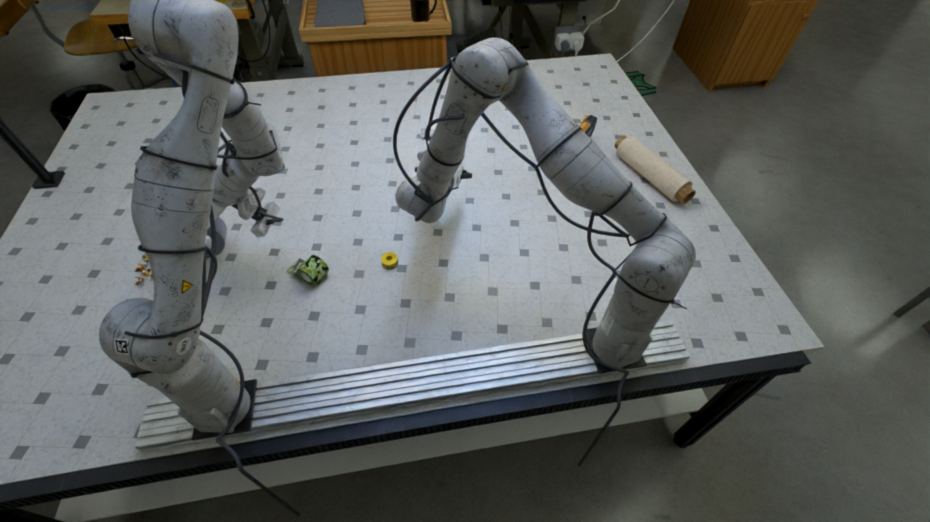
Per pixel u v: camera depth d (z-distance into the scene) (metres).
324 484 1.534
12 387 0.968
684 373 1.004
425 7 1.902
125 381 0.977
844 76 3.145
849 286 2.060
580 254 1.205
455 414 0.942
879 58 3.294
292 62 3.132
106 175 1.373
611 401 1.004
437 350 1.028
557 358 0.987
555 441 1.627
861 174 2.527
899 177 2.514
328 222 1.266
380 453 1.371
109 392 0.962
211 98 0.611
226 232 1.182
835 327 1.929
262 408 0.913
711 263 1.191
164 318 0.638
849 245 2.210
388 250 1.206
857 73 3.170
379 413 0.939
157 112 1.571
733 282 1.154
